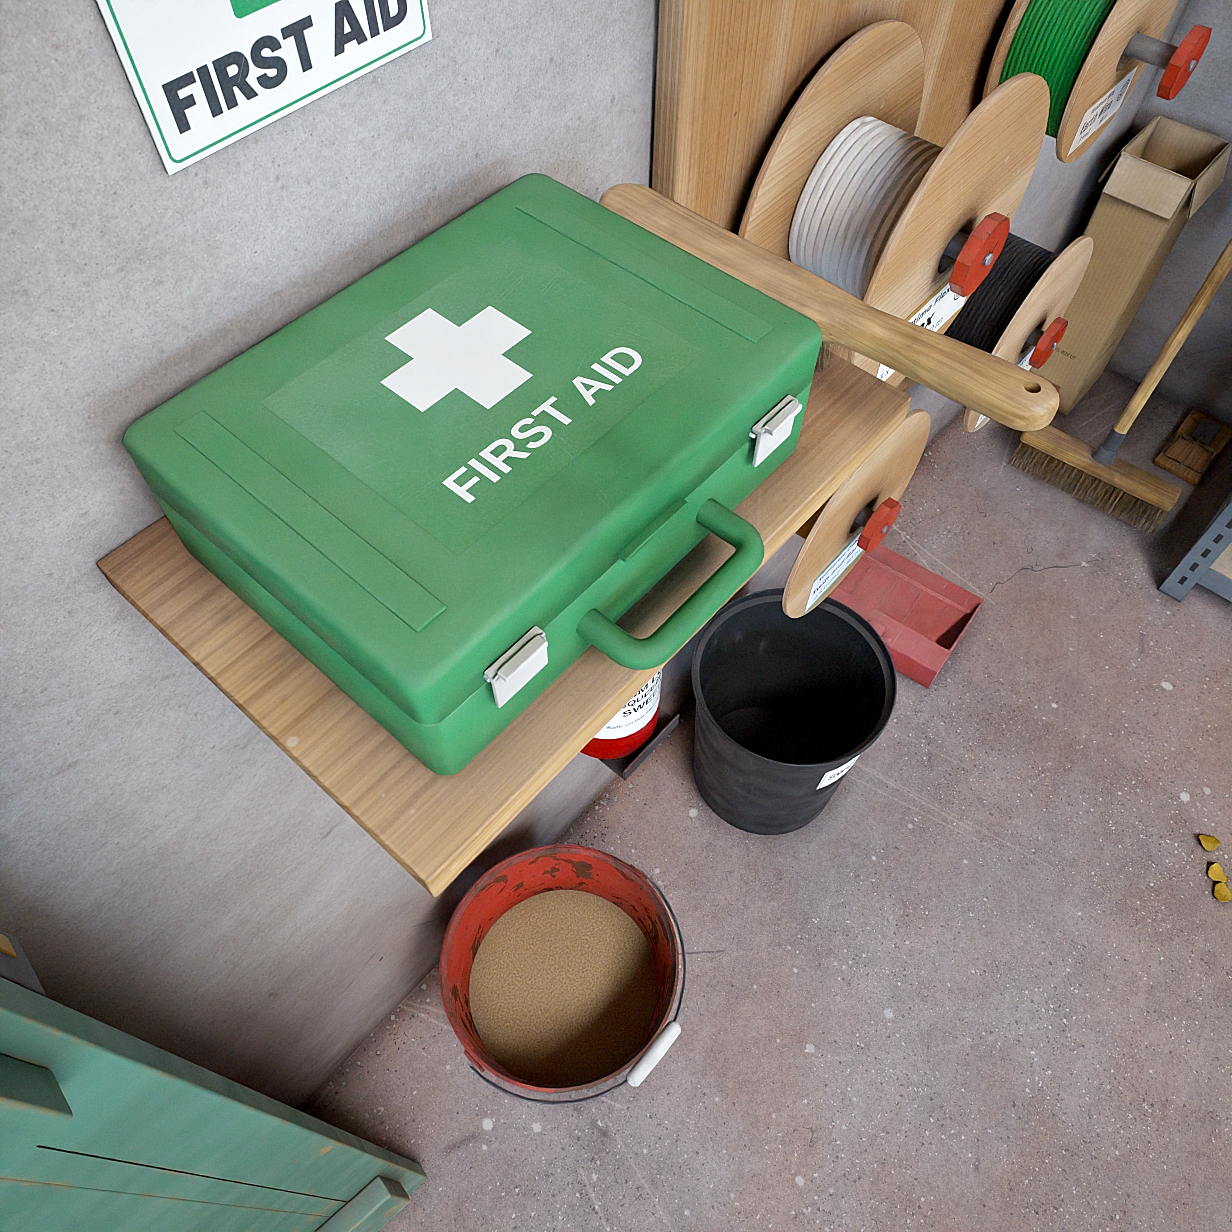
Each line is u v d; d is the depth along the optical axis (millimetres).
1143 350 1906
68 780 576
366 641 373
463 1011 1124
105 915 681
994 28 930
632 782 1483
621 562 437
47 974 669
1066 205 1629
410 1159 1207
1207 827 1445
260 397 444
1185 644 1620
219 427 432
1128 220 1588
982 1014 1302
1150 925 1367
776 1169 1203
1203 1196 1187
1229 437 1860
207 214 438
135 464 485
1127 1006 1308
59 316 412
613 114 615
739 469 485
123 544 504
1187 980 1326
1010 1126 1229
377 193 506
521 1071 1134
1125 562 1712
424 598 382
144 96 385
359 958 1099
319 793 814
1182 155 1599
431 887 414
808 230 779
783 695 1509
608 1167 1203
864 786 1480
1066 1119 1233
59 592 493
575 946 1212
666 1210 1179
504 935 1220
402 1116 1233
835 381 571
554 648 434
